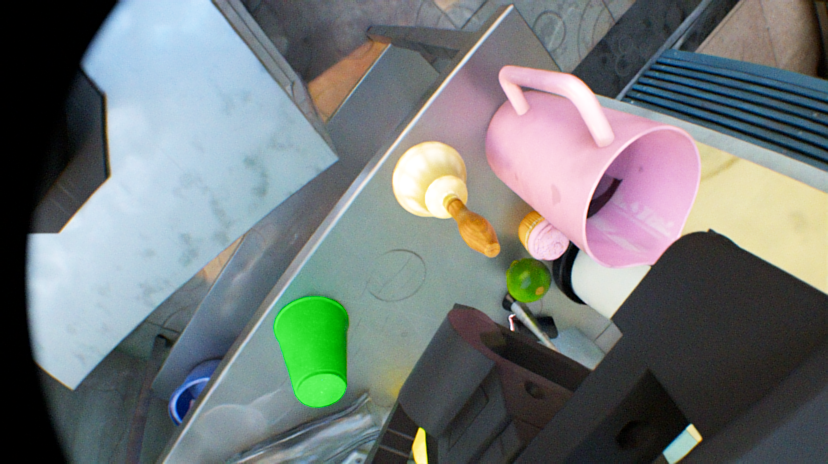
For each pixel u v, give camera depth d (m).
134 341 1.076
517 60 0.397
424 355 0.073
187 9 0.313
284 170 0.429
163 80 0.334
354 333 0.492
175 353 0.931
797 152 0.889
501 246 0.517
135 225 0.387
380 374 0.548
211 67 0.348
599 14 1.154
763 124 0.947
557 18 1.111
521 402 0.059
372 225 0.427
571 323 0.669
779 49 1.540
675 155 0.329
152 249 0.407
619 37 1.222
